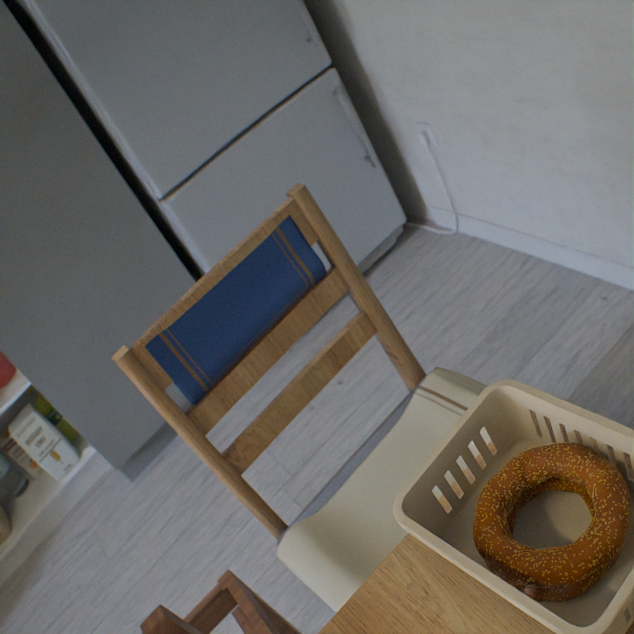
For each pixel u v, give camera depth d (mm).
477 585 688
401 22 1866
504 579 631
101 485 2374
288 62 1972
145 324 2071
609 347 1883
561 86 1617
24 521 2257
